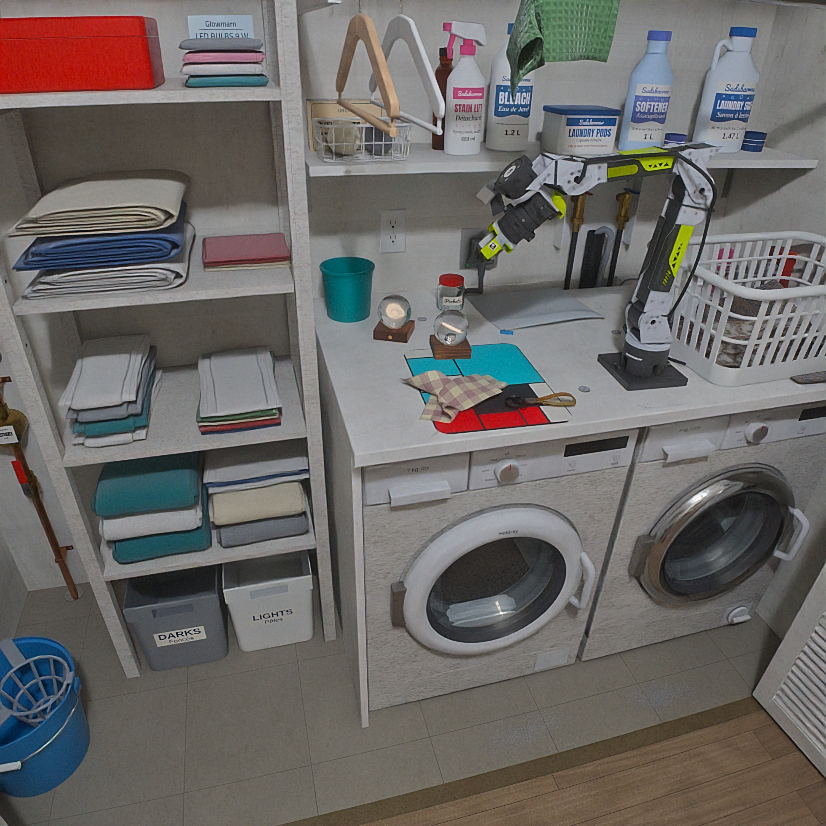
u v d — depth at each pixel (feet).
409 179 5.078
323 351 4.514
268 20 4.136
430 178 5.118
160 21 4.070
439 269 5.571
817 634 4.648
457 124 4.323
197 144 4.534
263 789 4.657
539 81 4.923
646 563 4.901
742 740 5.040
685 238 3.712
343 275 4.702
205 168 4.635
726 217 6.009
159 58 3.549
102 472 4.812
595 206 5.621
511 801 4.622
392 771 4.806
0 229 4.474
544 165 3.568
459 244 5.493
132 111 4.309
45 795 4.538
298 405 4.859
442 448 3.570
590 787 4.715
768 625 6.073
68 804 4.492
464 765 4.857
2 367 5.008
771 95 5.276
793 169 5.169
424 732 5.093
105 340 4.837
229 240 4.481
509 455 4.027
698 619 5.810
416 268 5.509
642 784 4.734
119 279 3.736
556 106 4.550
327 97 4.594
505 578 5.541
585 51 3.096
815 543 5.414
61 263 3.578
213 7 4.108
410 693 5.202
